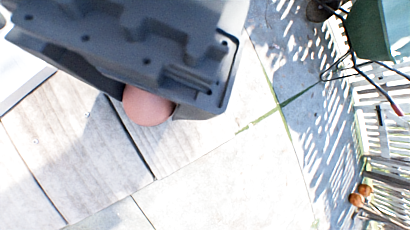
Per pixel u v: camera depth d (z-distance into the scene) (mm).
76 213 136
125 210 889
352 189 1497
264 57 1096
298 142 1214
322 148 1302
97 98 138
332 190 1384
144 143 151
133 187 150
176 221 974
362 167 1533
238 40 56
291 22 1159
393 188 1330
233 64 53
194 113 57
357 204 1368
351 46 917
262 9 1082
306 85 1216
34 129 124
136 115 100
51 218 129
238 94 1051
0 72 101
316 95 1253
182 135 160
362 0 705
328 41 1288
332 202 1399
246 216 1113
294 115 1190
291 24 1159
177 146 160
